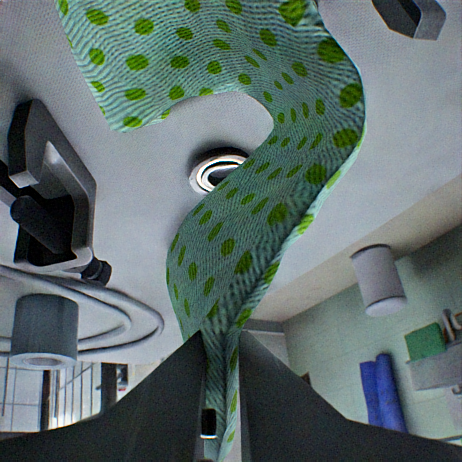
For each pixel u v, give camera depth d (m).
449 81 0.169
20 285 0.300
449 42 0.151
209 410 0.077
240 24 0.102
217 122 0.180
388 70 0.162
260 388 0.075
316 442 0.058
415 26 0.105
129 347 0.447
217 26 0.112
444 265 2.287
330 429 0.061
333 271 2.610
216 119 0.179
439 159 0.219
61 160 0.169
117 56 0.118
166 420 0.064
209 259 0.111
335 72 0.091
